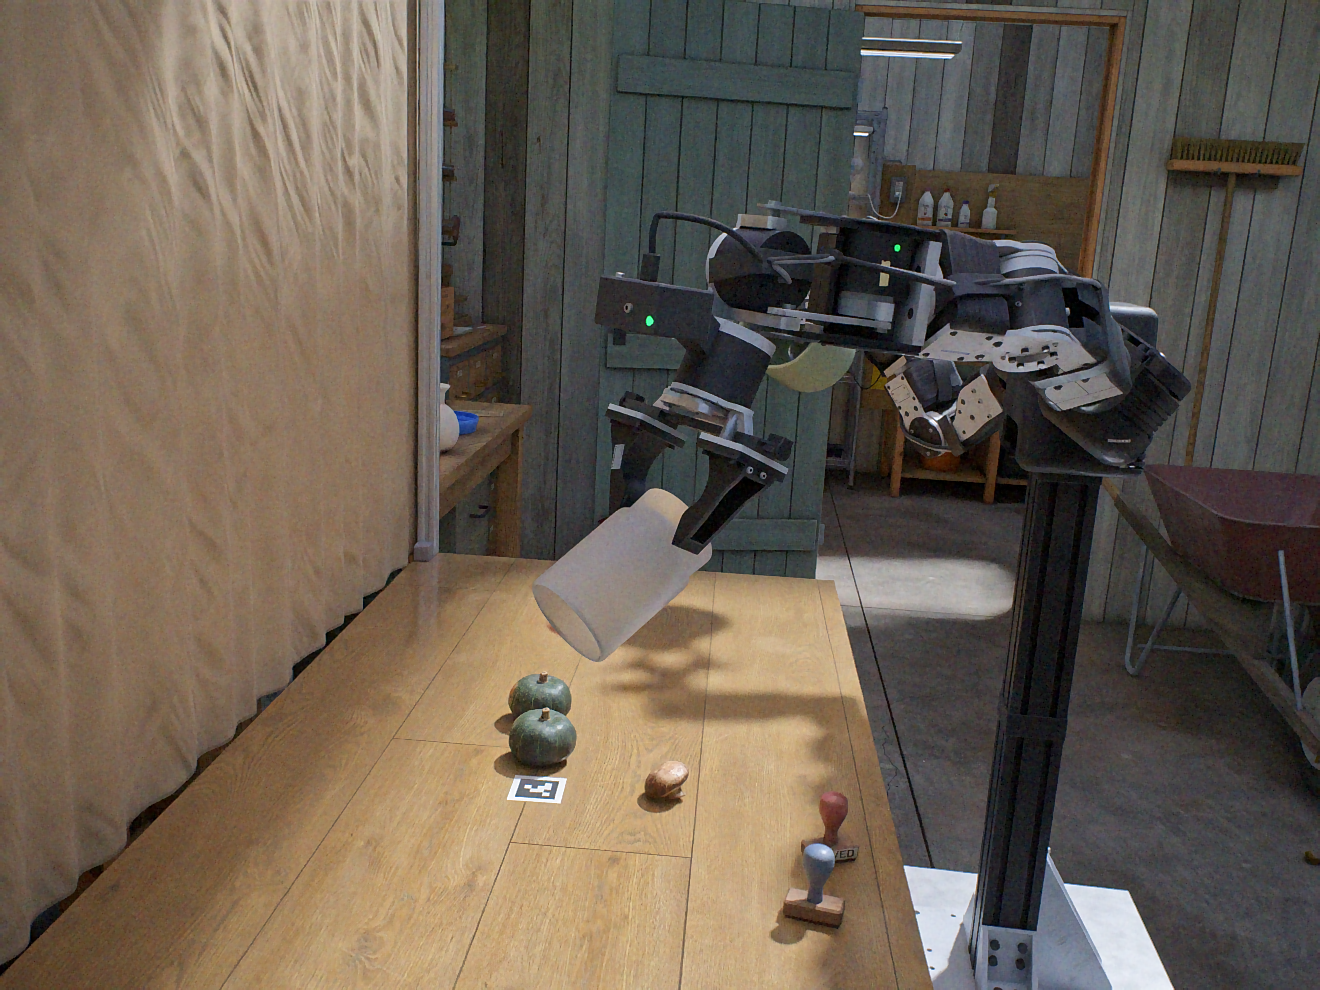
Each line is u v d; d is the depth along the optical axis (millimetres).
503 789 1212
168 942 935
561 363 4115
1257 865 2577
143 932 946
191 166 1122
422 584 1855
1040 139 6077
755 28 3712
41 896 962
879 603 4251
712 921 1003
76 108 922
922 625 4038
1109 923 1481
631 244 3808
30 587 912
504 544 3299
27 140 868
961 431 1483
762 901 1036
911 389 1520
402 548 1928
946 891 1534
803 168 3841
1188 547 3325
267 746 1279
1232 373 3944
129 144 1007
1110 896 1543
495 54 3897
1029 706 1259
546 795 1204
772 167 3824
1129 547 4104
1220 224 3840
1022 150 6096
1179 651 3916
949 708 3343
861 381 5949
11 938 902
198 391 1172
